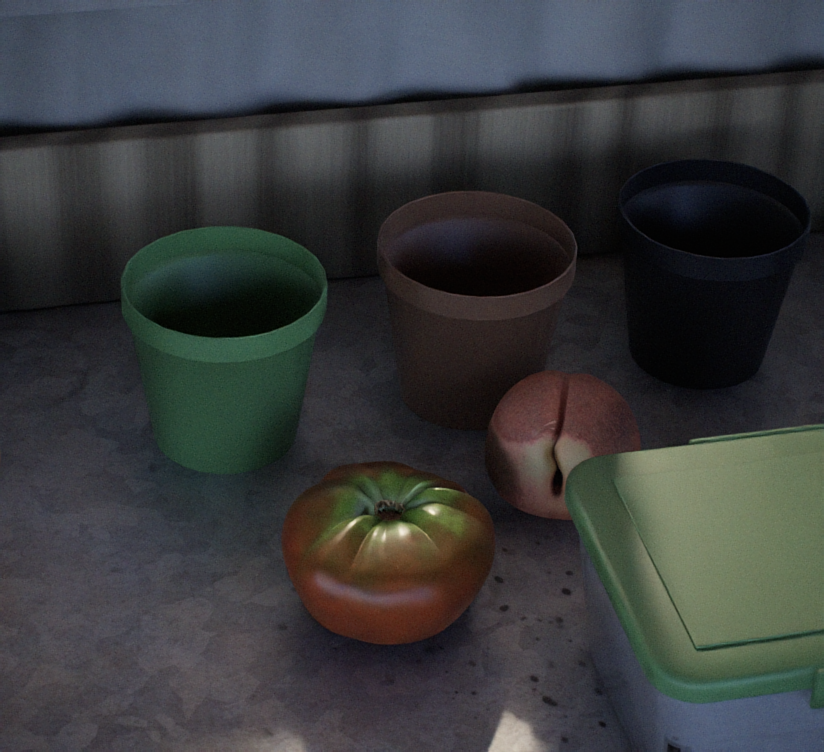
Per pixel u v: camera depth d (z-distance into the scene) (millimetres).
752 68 1317
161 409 1135
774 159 1317
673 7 1300
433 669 1040
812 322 1280
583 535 981
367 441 1175
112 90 1242
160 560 1093
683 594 939
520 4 1267
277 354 1105
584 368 1235
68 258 1244
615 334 1262
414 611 1015
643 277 1195
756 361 1228
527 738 1006
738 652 914
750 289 1179
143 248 1146
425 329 1148
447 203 1204
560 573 1097
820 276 1319
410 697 1024
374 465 1066
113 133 1217
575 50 1293
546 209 1191
